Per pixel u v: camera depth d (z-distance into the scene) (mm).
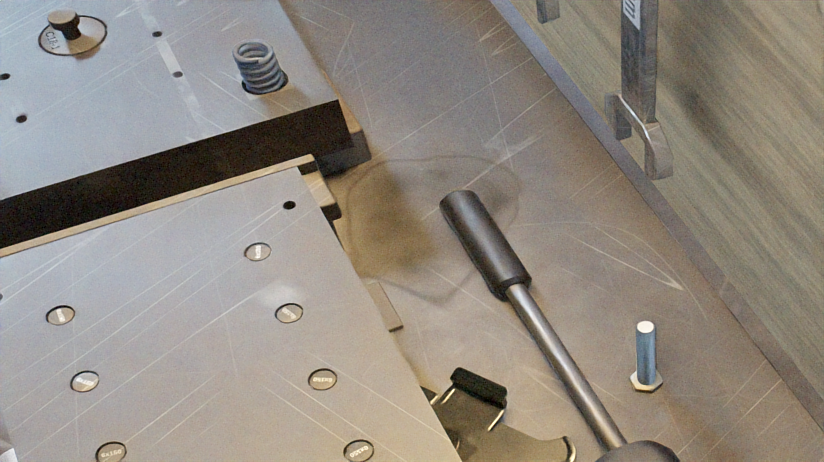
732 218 677
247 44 927
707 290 901
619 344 874
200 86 901
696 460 818
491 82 1033
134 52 924
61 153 864
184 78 906
